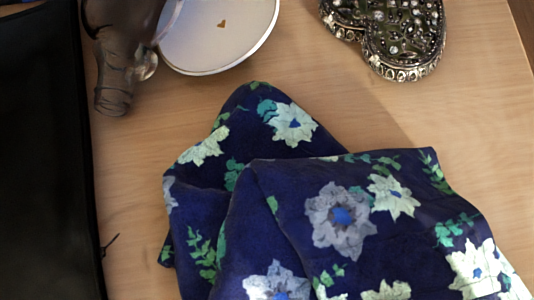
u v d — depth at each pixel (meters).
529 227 0.450
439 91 0.480
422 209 0.409
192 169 0.435
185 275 0.411
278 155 0.443
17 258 0.430
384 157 0.431
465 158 0.464
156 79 0.483
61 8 0.485
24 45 0.478
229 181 0.441
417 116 0.474
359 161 0.421
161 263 0.433
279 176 0.396
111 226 0.450
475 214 0.419
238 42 0.470
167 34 0.484
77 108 0.457
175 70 0.485
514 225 0.451
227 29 0.479
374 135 0.469
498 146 0.467
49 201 0.440
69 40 0.474
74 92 0.461
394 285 0.396
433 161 0.450
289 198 0.392
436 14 0.473
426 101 0.477
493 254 0.415
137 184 0.459
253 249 0.396
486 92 0.480
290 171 0.398
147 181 0.459
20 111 0.459
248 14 0.475
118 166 0.463
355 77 0.483
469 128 0.471
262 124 0.436
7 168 0.446
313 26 0.495
